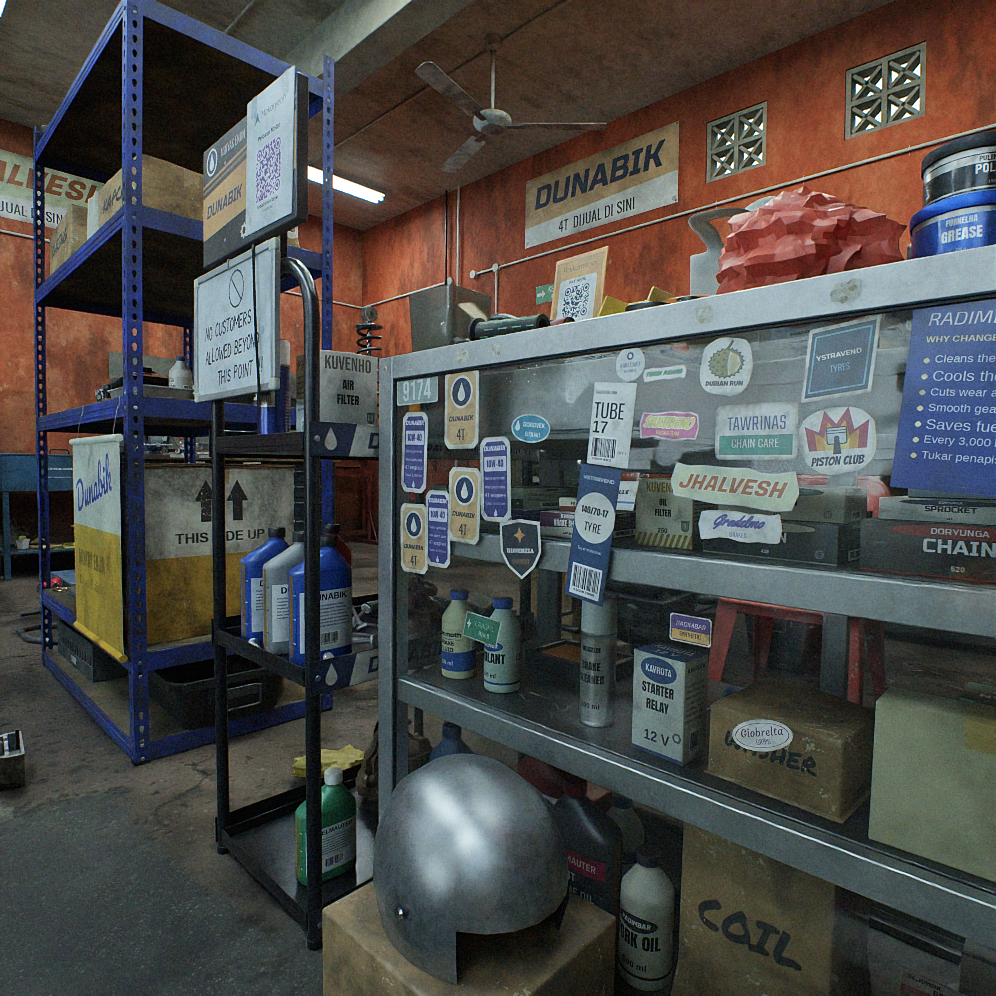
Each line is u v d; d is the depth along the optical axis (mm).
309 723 1040
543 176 5138
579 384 861
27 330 4839
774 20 3568
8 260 4730
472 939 716
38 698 2180
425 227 6194
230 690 1823
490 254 5585
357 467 6654
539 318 888
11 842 1340
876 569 613
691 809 714
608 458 772
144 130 2296
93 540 1850
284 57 3947
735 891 726
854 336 579
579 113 4577
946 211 555
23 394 4841
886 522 606
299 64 3819
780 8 3471
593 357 1062
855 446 582
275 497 2030
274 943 1073
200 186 1854
